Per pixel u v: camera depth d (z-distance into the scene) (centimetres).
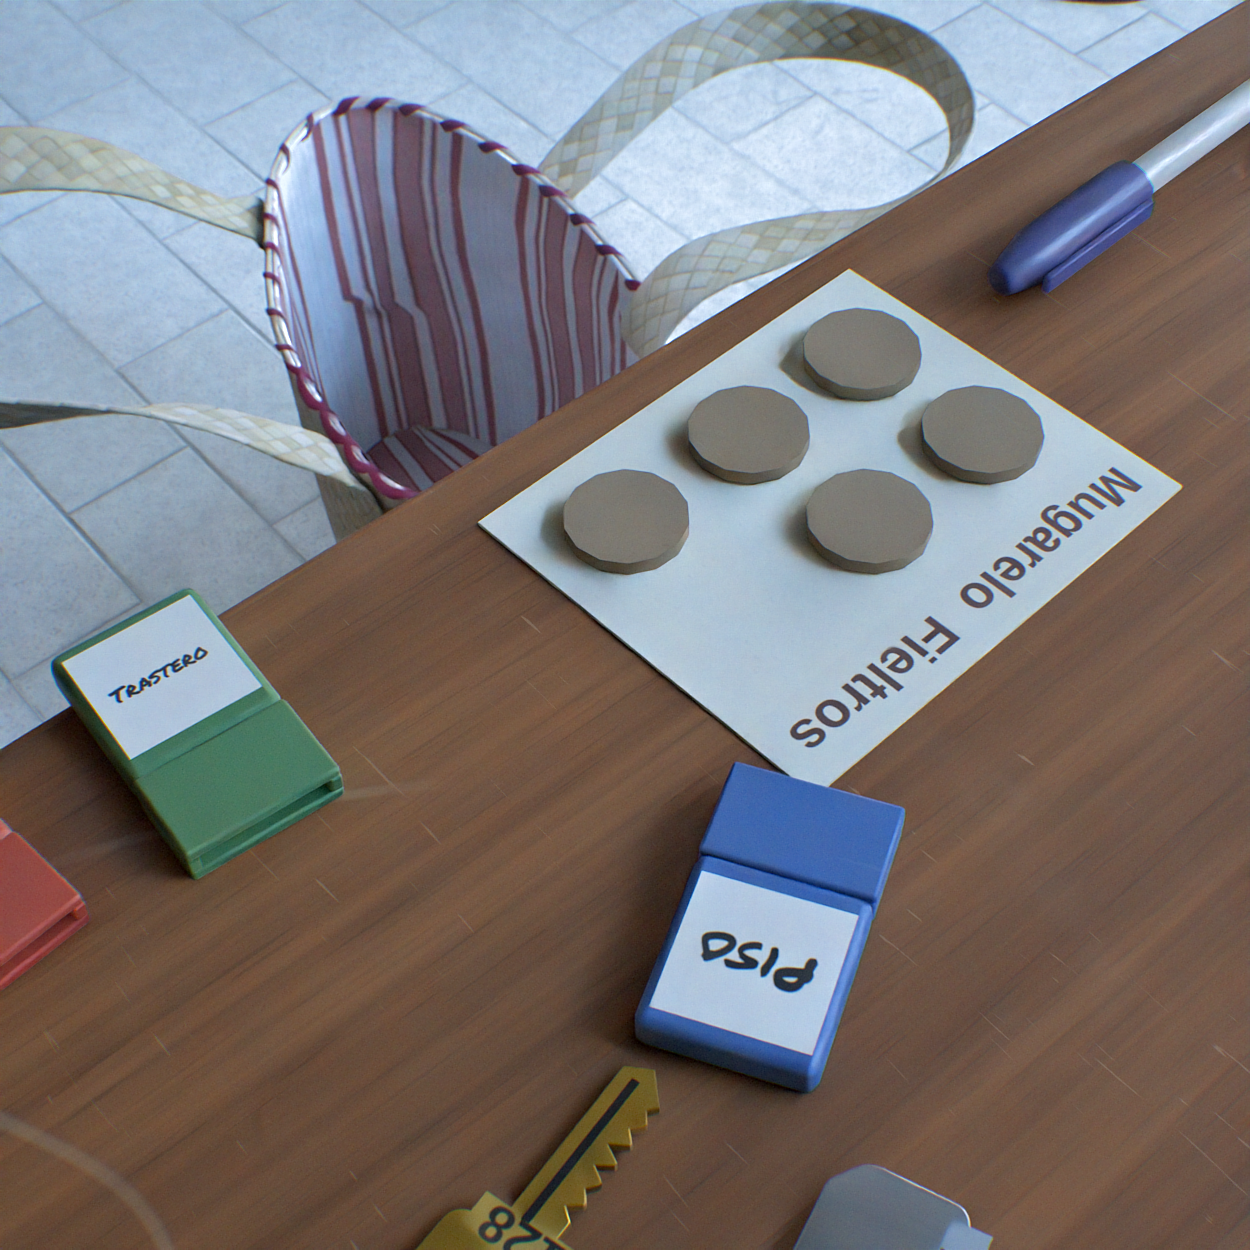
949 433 36.4
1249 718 32.8
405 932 30.7
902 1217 27.5
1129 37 169.0
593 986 30.0
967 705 33.1
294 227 123.6
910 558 34.7
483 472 36.5
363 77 167.1
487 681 33.6
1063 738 32.7
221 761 31.8
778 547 35.2
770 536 35.3
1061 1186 27.9
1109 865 31.2
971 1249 27.1
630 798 32.1
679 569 34.9
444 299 133.3
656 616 34.3
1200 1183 27.9
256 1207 28.0
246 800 31.3
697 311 148.6
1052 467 36.2
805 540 35.3
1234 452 36.5
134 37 171.6
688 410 37.3
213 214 114.6
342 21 172.2
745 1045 28.6
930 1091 28.9
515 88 165.7
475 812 32.0
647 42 169.3
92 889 31.2
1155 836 31.5
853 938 29.6
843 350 37.7
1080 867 31.2
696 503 35.9
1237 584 34.6
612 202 156.4
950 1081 29.0
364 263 130.9
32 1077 29.2
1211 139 41.0
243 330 148.3
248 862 31.5
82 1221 27.9
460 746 32.8
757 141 160.8
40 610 132.2
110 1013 29.9
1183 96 43.1
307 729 32.1
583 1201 27.7
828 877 30.3
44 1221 27.9
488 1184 28.1
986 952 30.3
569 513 35.3
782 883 30.2
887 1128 28.5
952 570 34.8
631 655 33.9
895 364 37.5
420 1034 29.6
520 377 133.8
